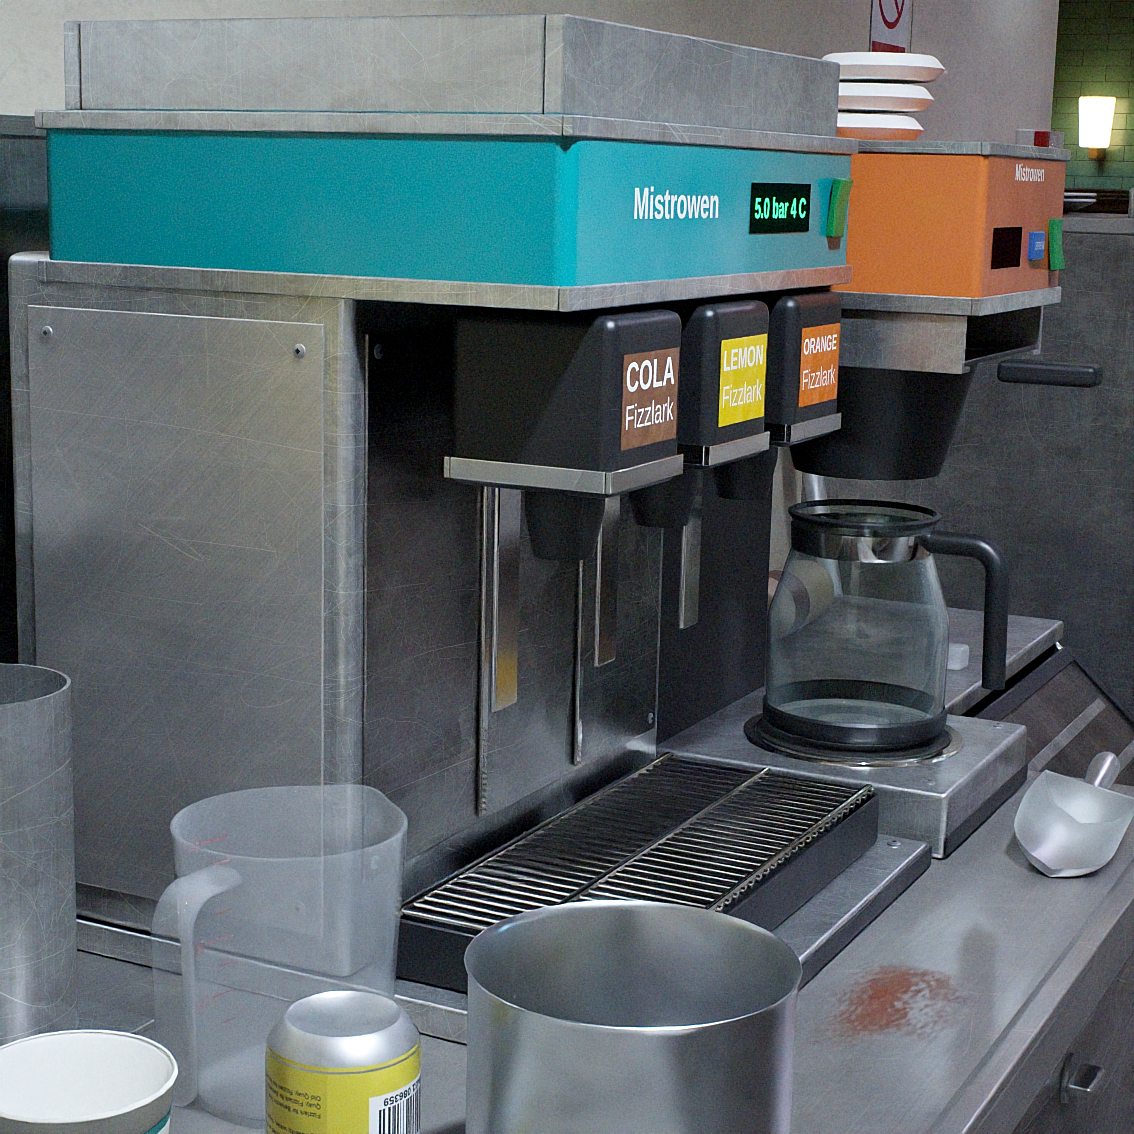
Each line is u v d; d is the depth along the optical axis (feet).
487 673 4.081
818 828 4.315
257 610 3.712
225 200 3.610
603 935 3.195
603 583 4.136
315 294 3.549
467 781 4.079
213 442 3.698
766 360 4.060
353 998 2.929
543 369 3.502
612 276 3.471
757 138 3.964
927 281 4.529
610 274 3.463
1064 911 4.423
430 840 3.971
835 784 4.630
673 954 3.192
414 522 3.787
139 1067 2.804
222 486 3.704
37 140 4.240
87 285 3.782
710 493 5.170
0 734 3.388
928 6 9.373
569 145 3.298
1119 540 7.982
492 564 3.731
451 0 5.648
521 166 3.332
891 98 4.769
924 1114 3.438
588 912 3.182
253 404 3.644
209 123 3.594
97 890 4.008
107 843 3.968
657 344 3.586
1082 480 8.011
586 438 3.485
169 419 3.735
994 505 8.189
